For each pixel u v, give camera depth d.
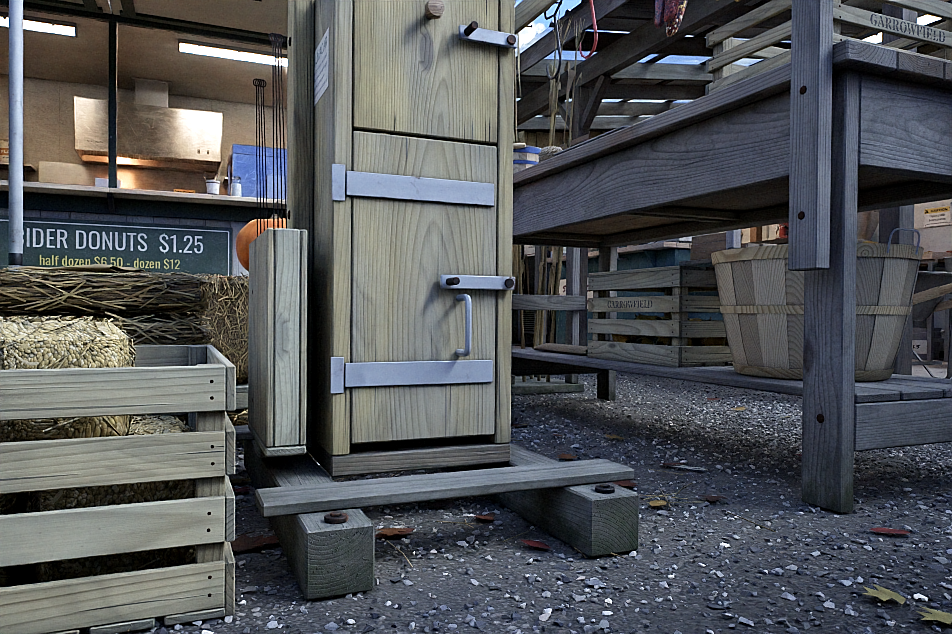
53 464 0.766
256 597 0.909
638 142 1.866
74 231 3.919
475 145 1.264
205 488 0.838
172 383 0.812
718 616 0.863
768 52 1.702
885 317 1.526
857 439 1.316
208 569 0.830
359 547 0.912
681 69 6.374
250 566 1.019
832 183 1.316
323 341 1.231
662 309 1.996
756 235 7.725
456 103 1.249
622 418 2.497
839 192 1.302
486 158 1.273
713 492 1.466
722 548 1.109
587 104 5.464
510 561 1.048
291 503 0.951
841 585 0.966
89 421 0.831
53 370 0.765
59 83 6.570
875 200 1.782
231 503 0.839
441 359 1.244
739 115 1.539
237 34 4.171
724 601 0.898
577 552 1.090
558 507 1.137
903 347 3.119
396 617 0.853
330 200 1.180
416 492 1.020
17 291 1.291
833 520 1.273
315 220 1.304
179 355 1.320
